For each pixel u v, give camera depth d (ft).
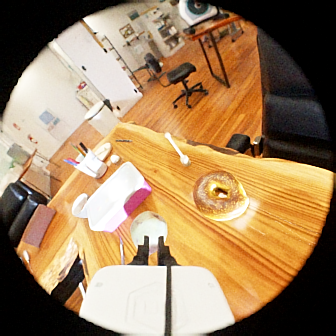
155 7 12.672
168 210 1.079
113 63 9.183
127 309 0.256
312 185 0.679
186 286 0.326
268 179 0.834
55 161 14.531
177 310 0.262
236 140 1.435
